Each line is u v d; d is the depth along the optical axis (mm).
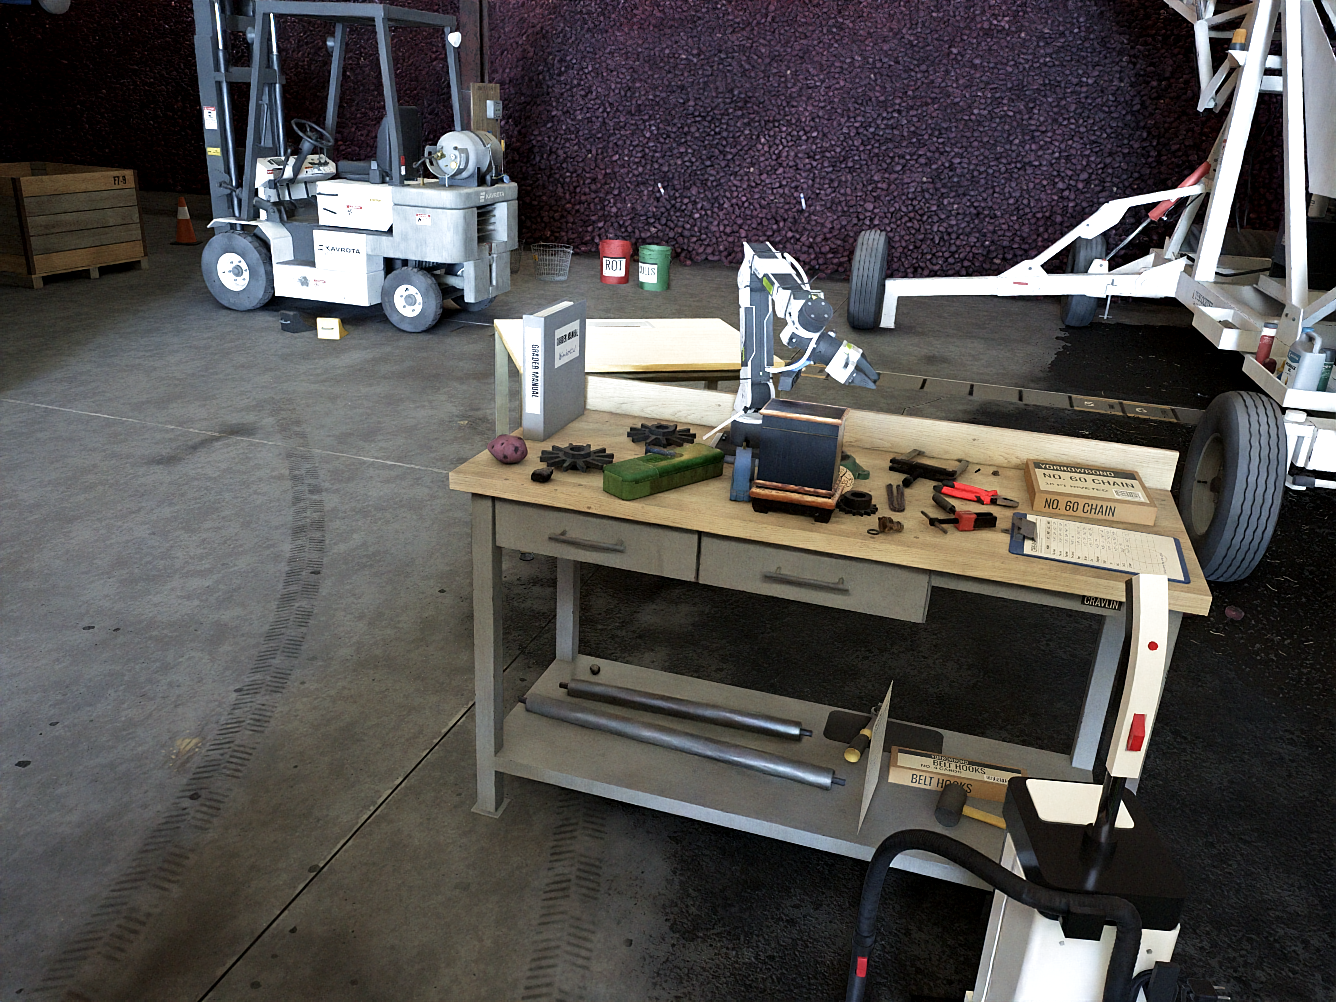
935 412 6200
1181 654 3540
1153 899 1430
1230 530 3762
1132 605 1415
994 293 8029
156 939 2162
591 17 14740
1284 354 5200
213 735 2835
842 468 2222
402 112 7371
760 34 13808
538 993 2082
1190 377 7360
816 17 14031
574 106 13326
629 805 2645
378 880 2353
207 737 2825
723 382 6605
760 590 2152
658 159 12588
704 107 13047
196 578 3702
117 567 3752
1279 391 4542
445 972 2120
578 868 2422
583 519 2222
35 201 8110
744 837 2552
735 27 14110
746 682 3230
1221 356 8070
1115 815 1483
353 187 7294
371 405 5762
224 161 7639
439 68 15822
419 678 3157
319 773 2703
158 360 6421
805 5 14211
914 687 3252
